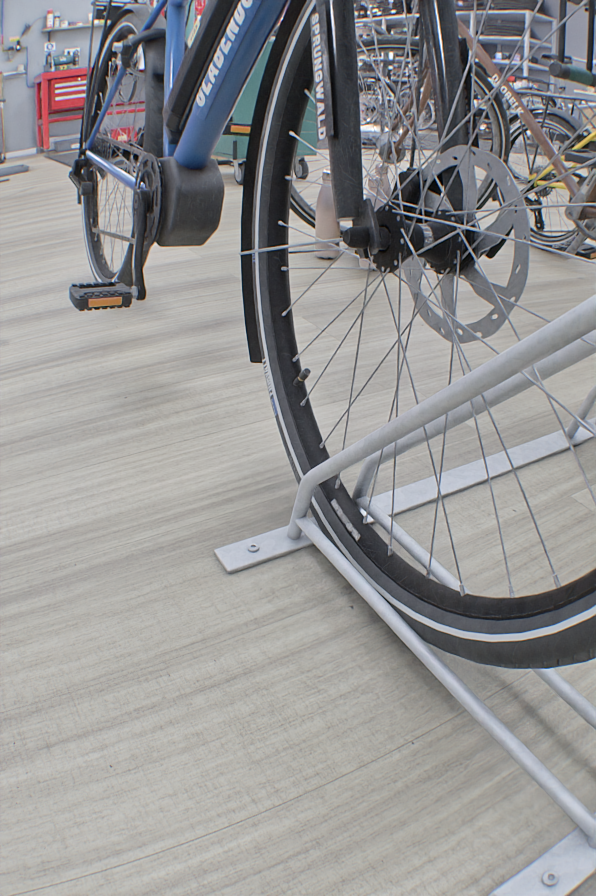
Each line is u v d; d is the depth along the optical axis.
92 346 1.215
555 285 1.672
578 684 0.551
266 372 0.803
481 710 0.481
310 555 0.715
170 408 0.999
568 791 0.407
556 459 0.895
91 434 0.928
